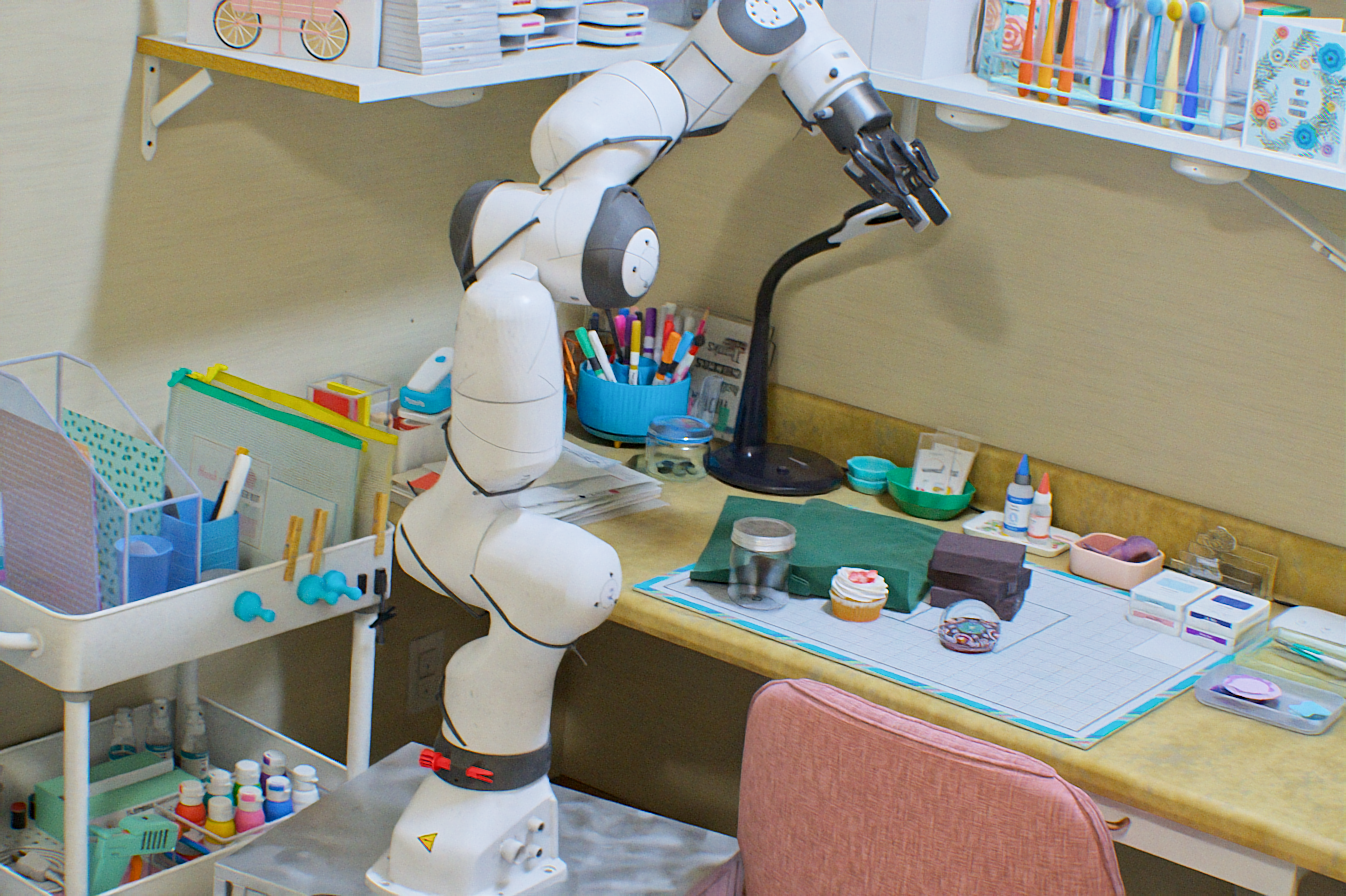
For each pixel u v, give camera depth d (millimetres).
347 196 3363
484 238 2605
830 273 3593
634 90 2639
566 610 2602
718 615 3037
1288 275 3180
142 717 3236
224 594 2785
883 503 3489
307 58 2927
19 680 3115
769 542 3026
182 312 3180
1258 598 3113
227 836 2959
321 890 2680
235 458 2891
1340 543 3209
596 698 4012
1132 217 3295
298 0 2909
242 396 3059
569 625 2615
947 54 3165
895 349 3554
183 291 3172
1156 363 3316
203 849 2953
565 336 3798
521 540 2627
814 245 3425
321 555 2882
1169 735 2820
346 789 2911
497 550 2632
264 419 3028
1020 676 2932
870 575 3059
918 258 3502
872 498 3505
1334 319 3154
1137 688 2925
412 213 3473
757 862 2731
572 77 3662
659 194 3744
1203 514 3297
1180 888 3448
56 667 2661
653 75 2672
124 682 3261
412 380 3470
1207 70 3003
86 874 2756
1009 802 2475
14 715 3123
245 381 3094
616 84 2636
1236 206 3204
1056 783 2463
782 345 3667
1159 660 3011
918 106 3453
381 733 3702
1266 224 3184
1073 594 3198
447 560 2661
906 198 2863
